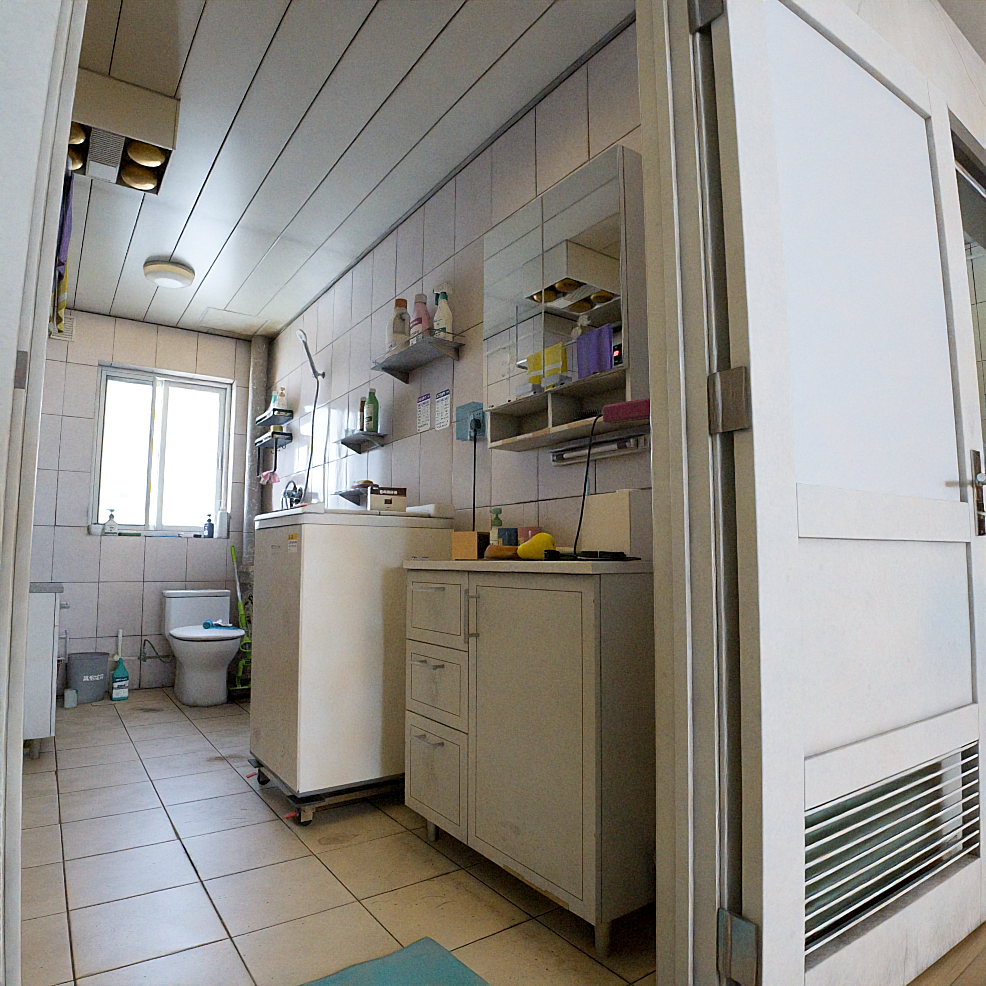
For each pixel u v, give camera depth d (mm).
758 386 1020
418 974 1228
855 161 1306
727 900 990
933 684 1294
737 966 955
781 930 955
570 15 1764
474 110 2171
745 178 1052
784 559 1021
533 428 2041
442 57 1927
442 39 1856
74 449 3836
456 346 2425
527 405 1941
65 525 3780
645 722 1354
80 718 3192
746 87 1080
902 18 1806
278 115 2183
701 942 1008
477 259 2375
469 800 1611
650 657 1377
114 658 3626
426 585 1846
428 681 1807
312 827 1945
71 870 1612
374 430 2876
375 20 1781
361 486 2844
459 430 2408
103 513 4007
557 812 1345
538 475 2014
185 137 2288
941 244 1494
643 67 1223
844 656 1117
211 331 4333
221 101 2104
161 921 1396
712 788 1014
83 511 3841
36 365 568
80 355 3889
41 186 541
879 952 1103
